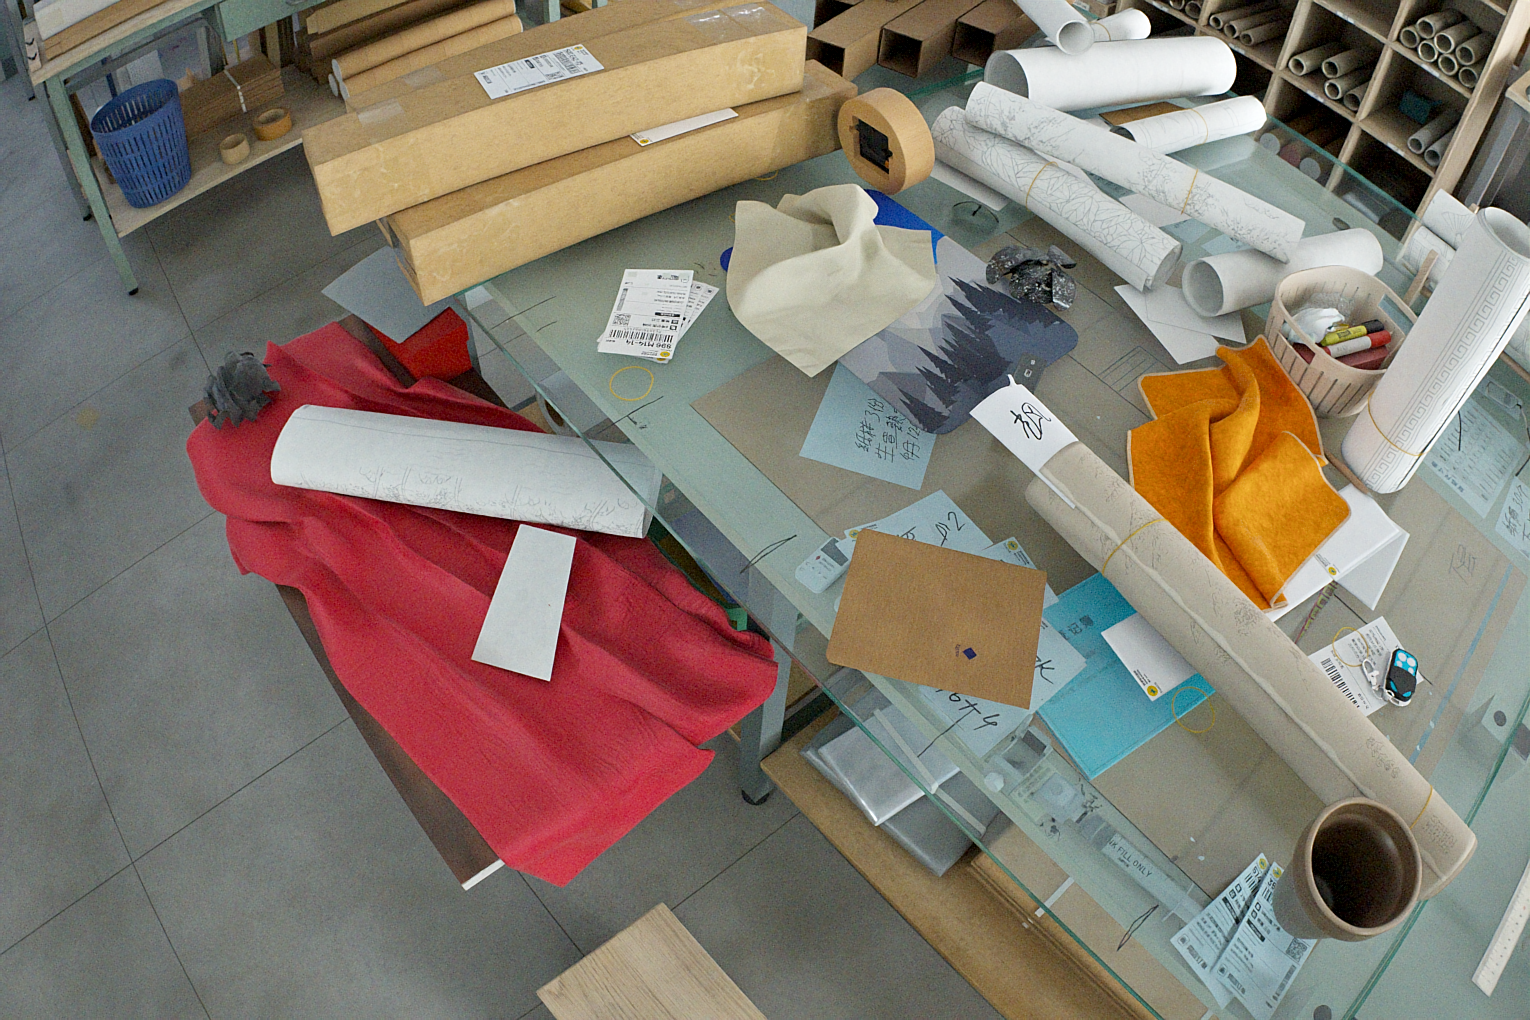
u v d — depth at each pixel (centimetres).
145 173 203.0
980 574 87.6
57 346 208.3
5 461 185.1
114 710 153.8
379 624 109.4
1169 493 94.7
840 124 118.6
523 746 101.3
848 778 133.0
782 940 144.2
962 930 127.6
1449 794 82.7
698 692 107.9
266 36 264.0
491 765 100.9
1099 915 123.0
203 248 232.0
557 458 117.1
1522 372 110.8
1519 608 90.9
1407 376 87.5
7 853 132.9
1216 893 76.6
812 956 143.0
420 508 118.1
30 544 172.6
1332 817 66.7
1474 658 85.5
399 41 240.2
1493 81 213.3
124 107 203.9
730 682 108.9
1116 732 84.8
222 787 148.7
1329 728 72.4
